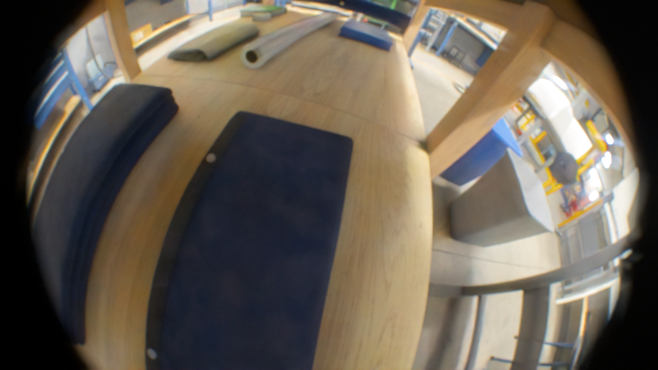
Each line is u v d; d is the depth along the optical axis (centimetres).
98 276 10.6
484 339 42.9
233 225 19.4
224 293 15.5
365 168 36.4
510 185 39.4
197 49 41.3
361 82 54.1
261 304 15.9
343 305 23.4
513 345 39.4
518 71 16.8
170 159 27.2
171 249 15.3
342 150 28.4
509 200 38.7
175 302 13.0
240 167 23.2
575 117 106.4
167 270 14.0
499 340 42.1
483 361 36.5
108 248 14.6
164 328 10.5
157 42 107.3
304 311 16.6
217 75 42.3
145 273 16.7
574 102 99.1
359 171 35.7
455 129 34.1
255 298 16.0
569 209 136.4
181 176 26.4
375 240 29.6
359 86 52.4
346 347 20.1
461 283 55.5
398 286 26.4
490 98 24.4
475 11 26.6
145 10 58.4
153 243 19.6
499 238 51.0
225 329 13.6
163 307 11.6
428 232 32.6
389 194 34.8
